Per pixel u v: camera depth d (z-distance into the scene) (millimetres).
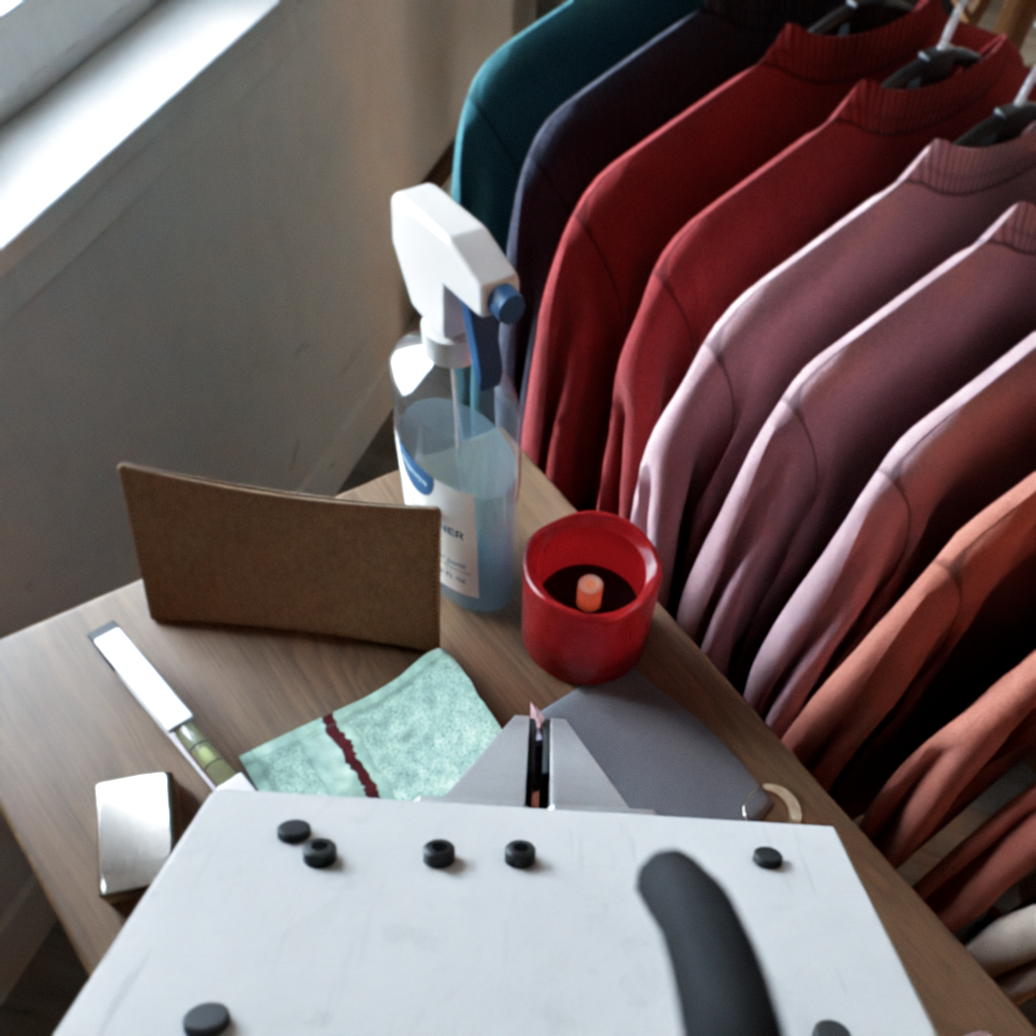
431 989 141
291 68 1296
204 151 1180
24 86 964
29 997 1340
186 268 1219
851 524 569
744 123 628
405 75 1605
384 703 586
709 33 642
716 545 669
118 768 547
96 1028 126
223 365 1368
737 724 624
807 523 675
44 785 536
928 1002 552
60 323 1045
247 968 139
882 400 605
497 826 183
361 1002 136
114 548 1263
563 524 591
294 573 573
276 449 1594
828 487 651
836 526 748
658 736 610
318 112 1392
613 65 692
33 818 526
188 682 580
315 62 1345
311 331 1579
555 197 660
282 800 181
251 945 144
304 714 581
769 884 178
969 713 547
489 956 149
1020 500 503
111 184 1027
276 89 1279
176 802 533
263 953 143
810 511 661
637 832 188
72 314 1057
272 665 594
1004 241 554
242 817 174
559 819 189
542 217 671
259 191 1316
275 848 167
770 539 653
